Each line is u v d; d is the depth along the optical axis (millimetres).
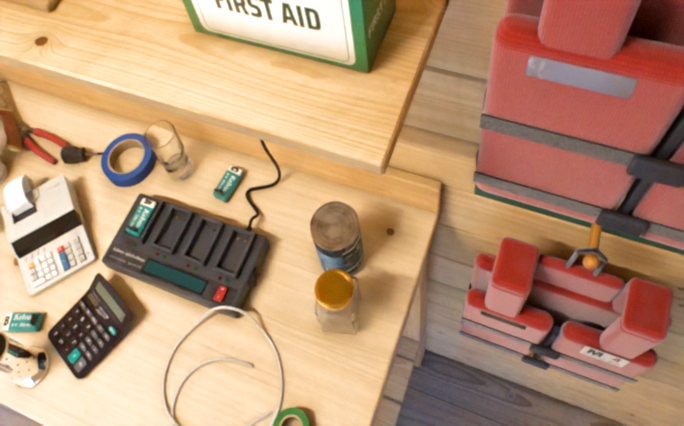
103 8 689
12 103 1337
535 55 514
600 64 495
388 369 959
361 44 560
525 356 1188
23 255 1114
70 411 988
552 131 599
